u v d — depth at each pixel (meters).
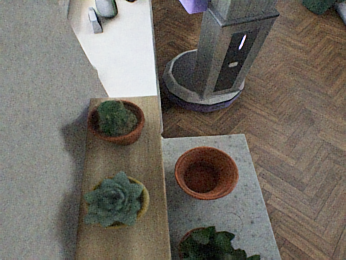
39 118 0.296
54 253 0.308
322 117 1.785
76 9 1.115
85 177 0.376
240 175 0.696
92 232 0.337
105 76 0.914
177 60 1.721
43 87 0.313
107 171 0.382
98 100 0.452
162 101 1.831
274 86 1.927
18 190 0.243
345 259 1.335
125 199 0.284
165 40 2.175
